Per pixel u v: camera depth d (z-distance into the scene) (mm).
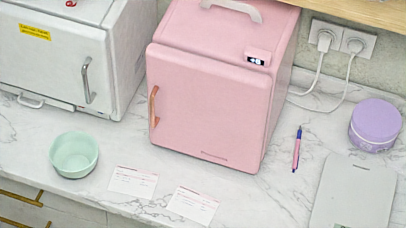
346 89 1820
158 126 1773
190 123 1721
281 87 1750
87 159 1826
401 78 1853
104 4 1659
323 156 1853
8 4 1656
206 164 1832
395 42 1772
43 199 1940
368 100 1870
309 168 1832
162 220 1739
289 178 1814
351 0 1521
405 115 1922
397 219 1754
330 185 1783
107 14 1643
